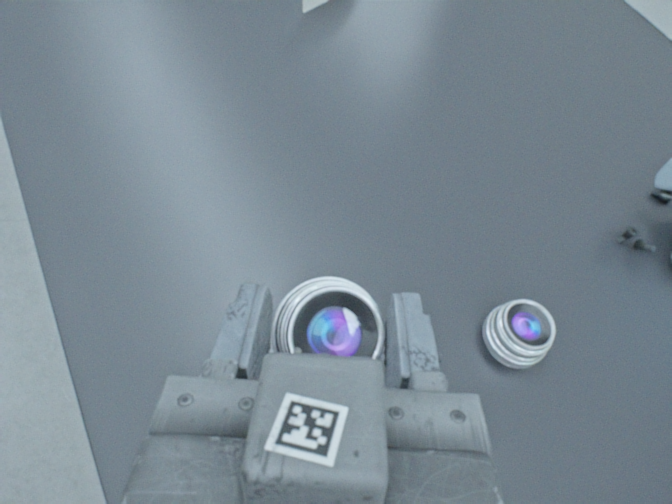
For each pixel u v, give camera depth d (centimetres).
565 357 39.9
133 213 41.8
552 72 59.0
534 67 59.1
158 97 49.0
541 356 36.9
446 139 50.9
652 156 53.6
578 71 59.8
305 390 12.0
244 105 49.9
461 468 12.8
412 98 53.5
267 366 12.6
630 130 55.4
